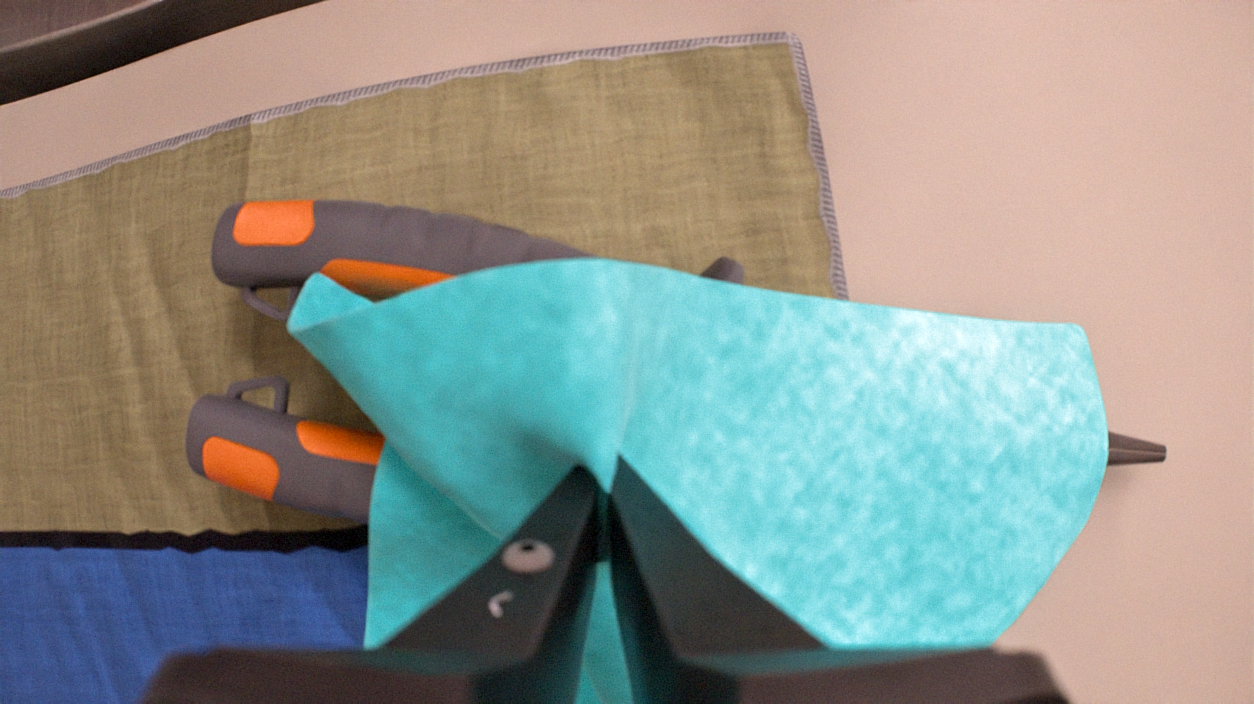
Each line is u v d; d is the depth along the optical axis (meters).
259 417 0.141
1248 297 0.162
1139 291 0.164
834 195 0.169
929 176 0.168
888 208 0.168
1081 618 0.157
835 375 0.148
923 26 0.172
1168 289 0.163
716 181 0.169
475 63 0.175
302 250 0.141
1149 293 0.163
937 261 0.167
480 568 0.085
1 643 0.166
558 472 0.122
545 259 0.145
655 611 0.078
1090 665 0.156
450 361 0.115
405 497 0.138
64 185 0.178
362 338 0.117
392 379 0.118
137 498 0.168
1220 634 0.154
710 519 0.132
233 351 0.170
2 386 0.173
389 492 0.138
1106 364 0.163
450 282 0.113
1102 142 0.167
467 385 0.115
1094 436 0.150
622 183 0.170
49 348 0.173
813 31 0.173
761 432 0.141
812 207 0.168
